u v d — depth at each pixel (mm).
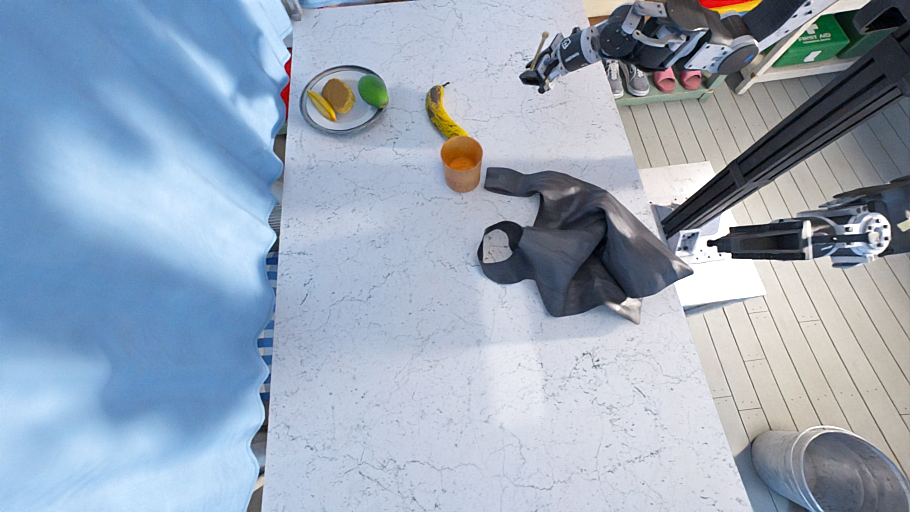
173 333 455
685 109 1815
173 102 487
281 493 559
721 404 1340
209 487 467
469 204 732
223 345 542
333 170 762
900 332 1431
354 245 703
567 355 629
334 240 707
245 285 580
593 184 747
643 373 618
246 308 583
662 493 557
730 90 1856
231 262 571
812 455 1272
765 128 1771
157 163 448
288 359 629
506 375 618
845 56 1739
